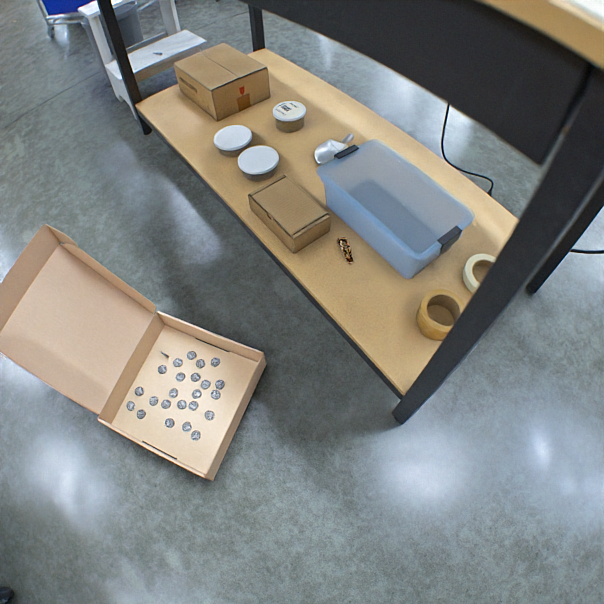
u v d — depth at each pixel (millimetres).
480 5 229
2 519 808
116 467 896
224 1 2229
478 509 832
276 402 975
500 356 1014
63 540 798
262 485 880
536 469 865
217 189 1099
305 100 1302
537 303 1087
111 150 1459
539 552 765
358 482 879
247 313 1093
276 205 982
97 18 1203
